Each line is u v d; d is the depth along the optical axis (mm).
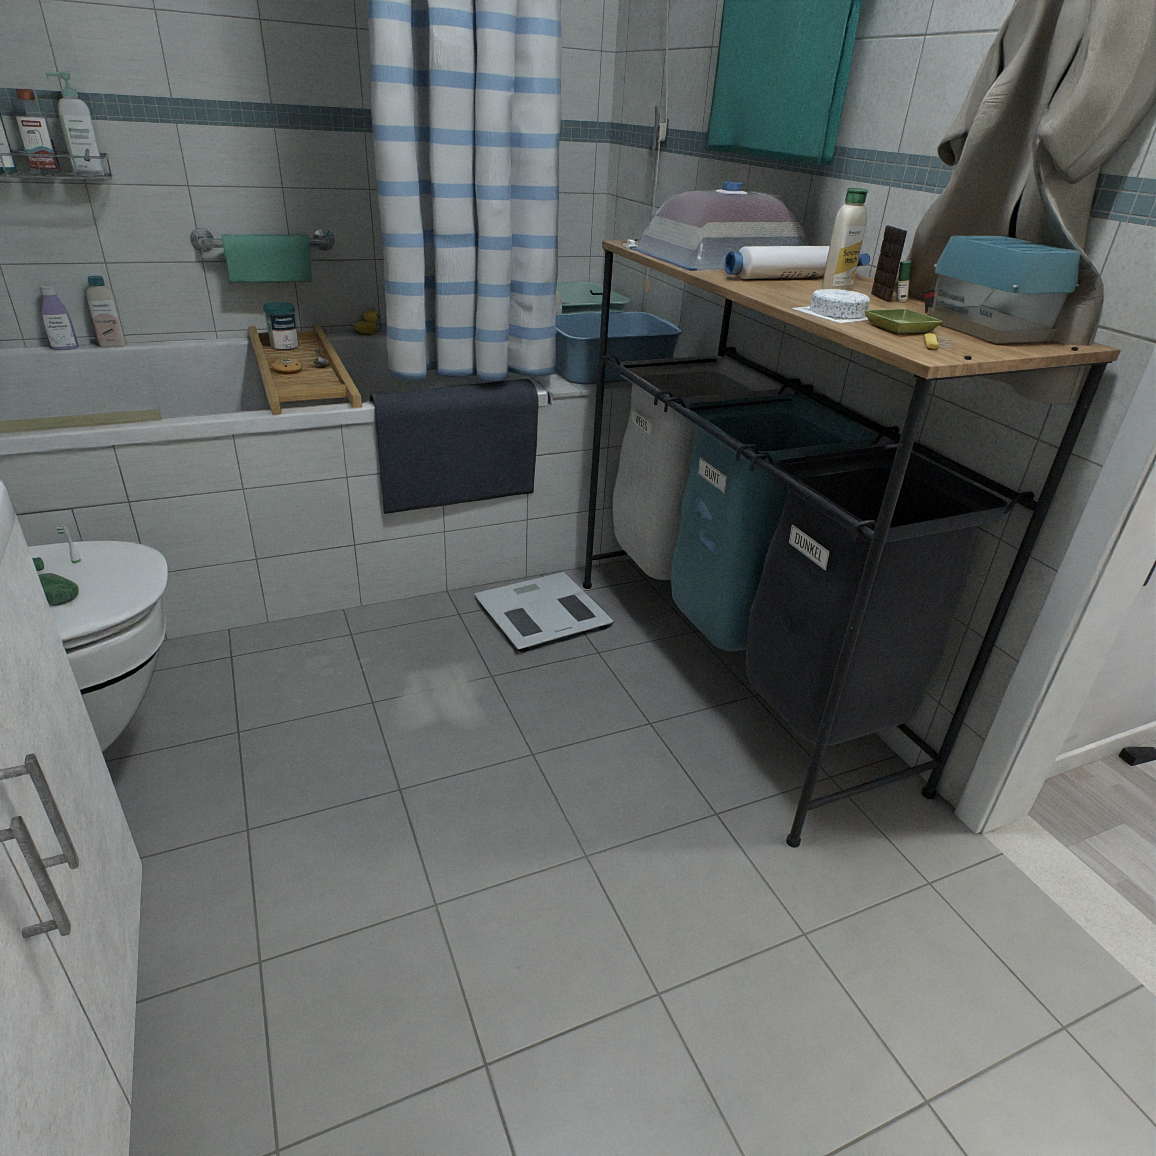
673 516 1979
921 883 1530
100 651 1383
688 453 1896
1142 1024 1313
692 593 1872
